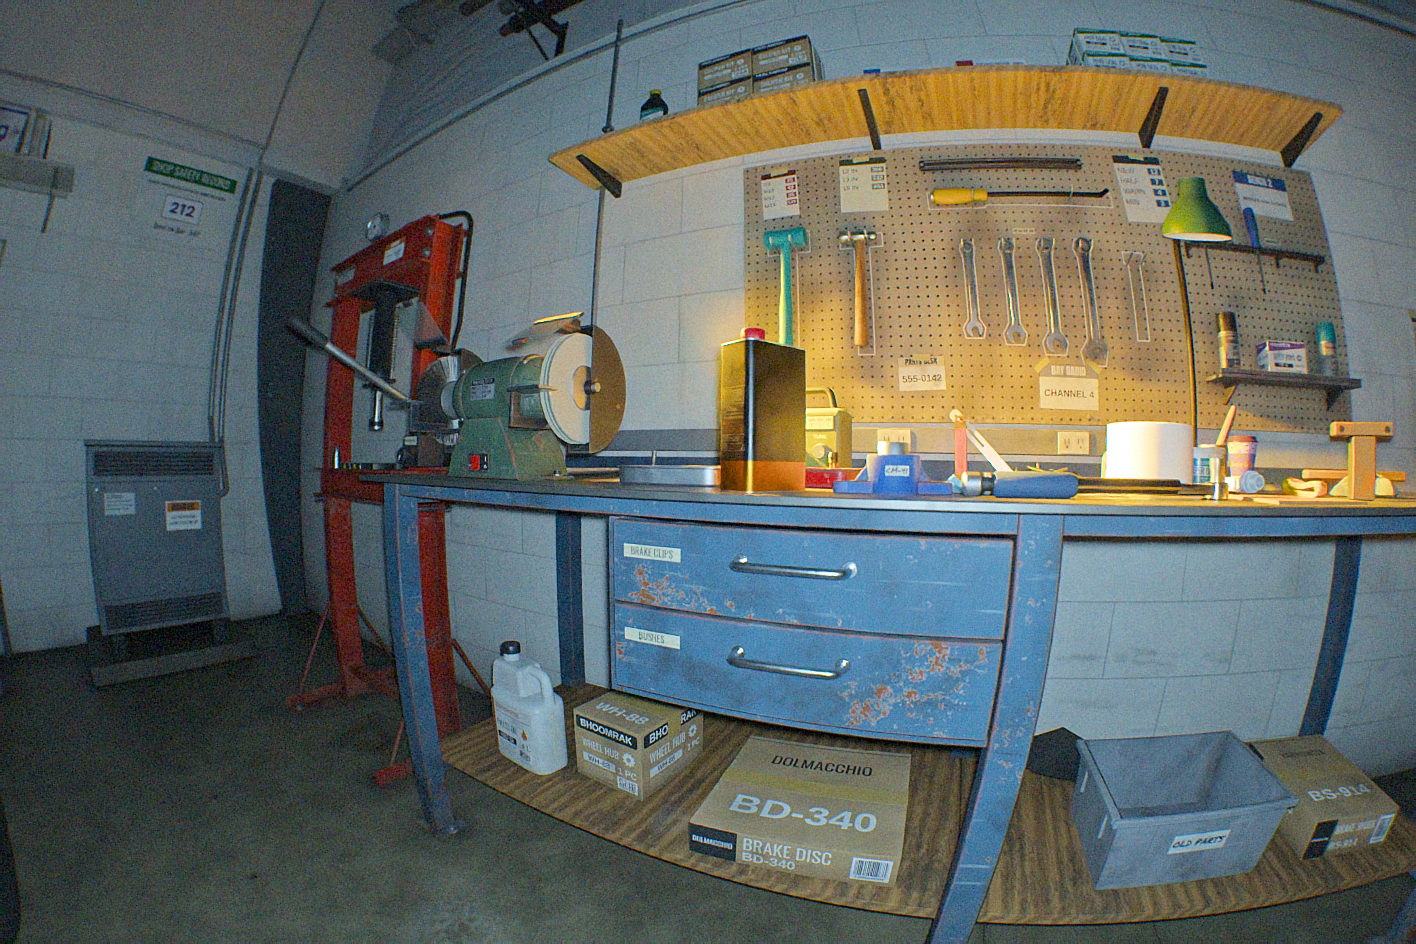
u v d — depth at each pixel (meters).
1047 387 1.100
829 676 0.596
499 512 1.860
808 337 1.361
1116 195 0.981
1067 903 0.539
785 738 1.284
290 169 2.243
